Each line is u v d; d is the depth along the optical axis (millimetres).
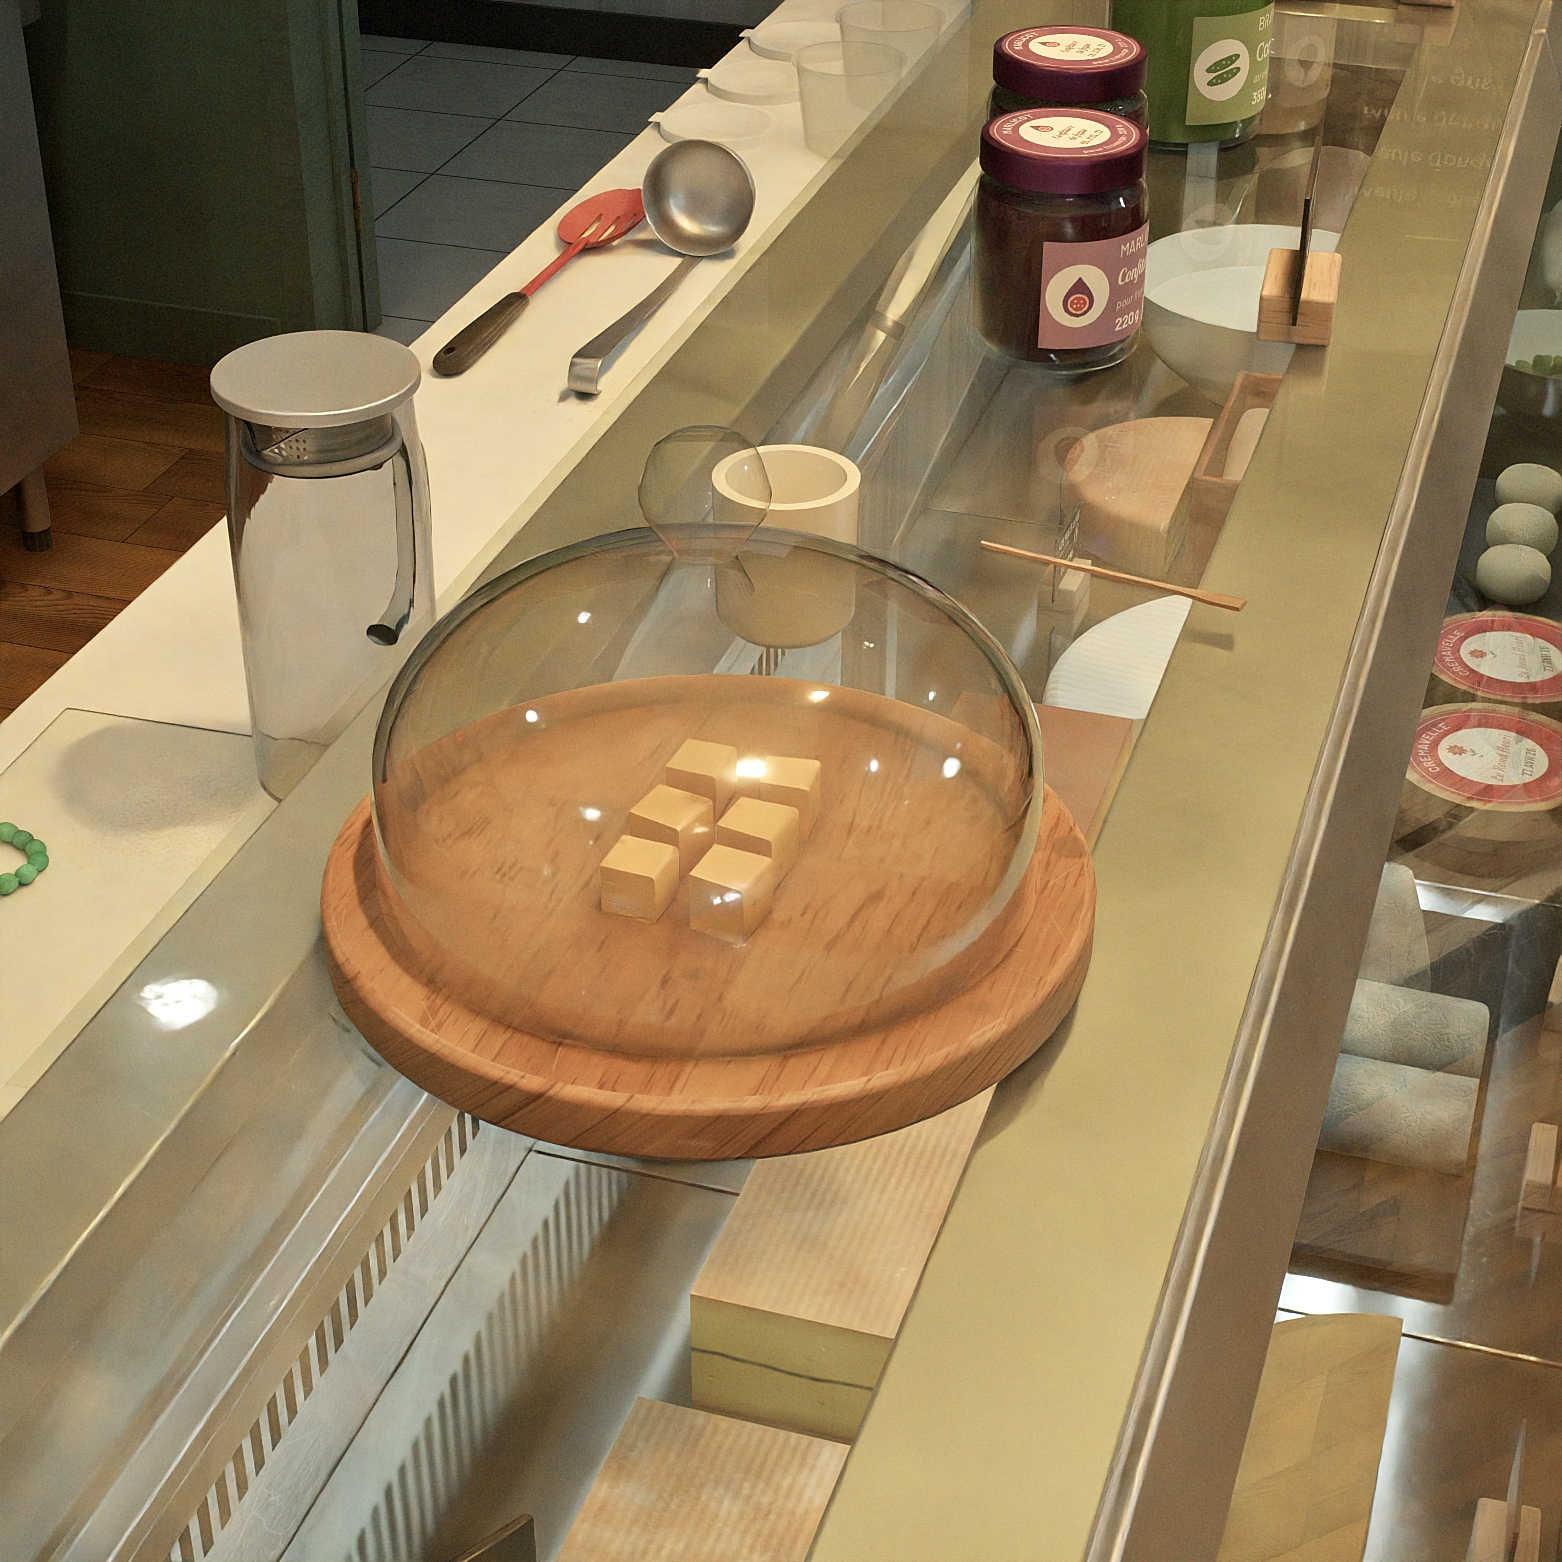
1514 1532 1179
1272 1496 1198
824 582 837
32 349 3392
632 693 792
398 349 1336
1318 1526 1184
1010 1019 663
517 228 4564
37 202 3348
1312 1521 1186
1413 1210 1429
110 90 3903
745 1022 661
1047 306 1010
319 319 4007
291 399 1287
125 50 3863
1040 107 1032
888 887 709
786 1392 1304
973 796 746
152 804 1404
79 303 4091
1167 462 2090
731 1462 1200
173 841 1375
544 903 702
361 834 729
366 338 1347
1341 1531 1181
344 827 733
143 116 3909
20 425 3394
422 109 5070
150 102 3894
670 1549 1158
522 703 788
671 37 5261
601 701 788
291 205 3910
